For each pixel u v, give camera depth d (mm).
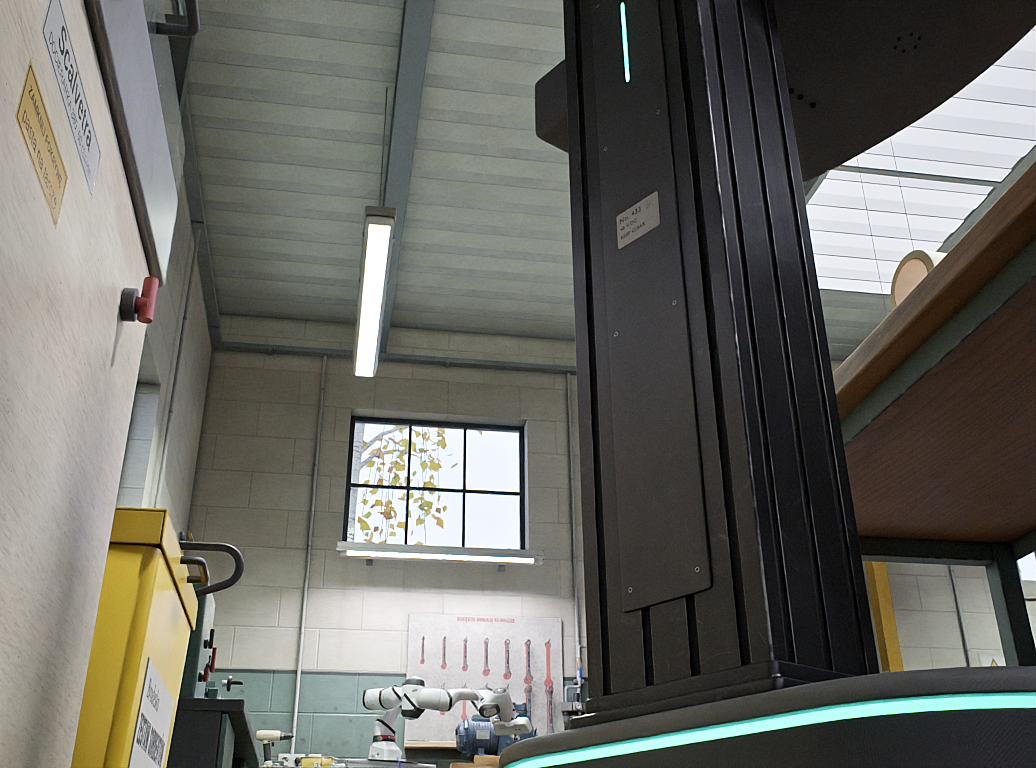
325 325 7585
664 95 880
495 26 5108
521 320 7601
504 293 7277
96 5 855
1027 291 1337
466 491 7346
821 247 6757
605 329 855
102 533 1048
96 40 888
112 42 901
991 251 1256
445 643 6672
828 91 1134
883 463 1837
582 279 898
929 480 1910
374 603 6763
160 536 1398
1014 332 1430
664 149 859
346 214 6450
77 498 937
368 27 5106
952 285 1323
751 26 932
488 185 6208
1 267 691
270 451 7096
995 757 543
